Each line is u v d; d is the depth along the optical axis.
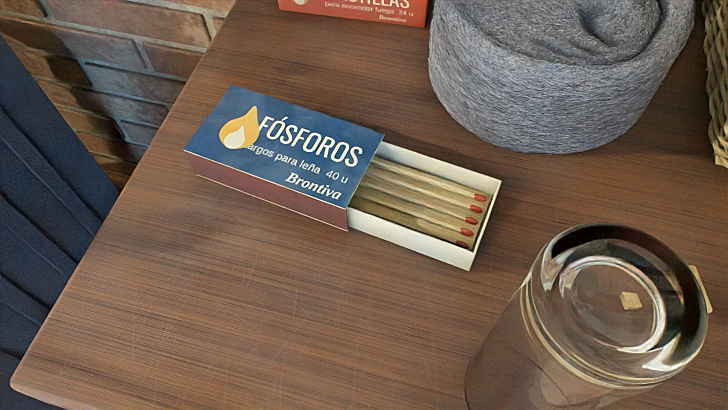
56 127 0.683
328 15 0.477
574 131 0.374
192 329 0.334
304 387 0.315
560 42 0.346
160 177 0.393
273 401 0.311
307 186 0.351
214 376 0.319
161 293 0.347
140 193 0.386
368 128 0.412
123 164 1.093
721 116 0.377
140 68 0.809
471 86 0.375
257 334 0.332
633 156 0.395
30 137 0.646
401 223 0.353
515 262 0.353
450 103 0.408
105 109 0.935
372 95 0.429
